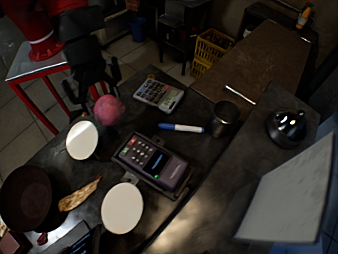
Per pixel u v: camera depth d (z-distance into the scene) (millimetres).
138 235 374
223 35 1604
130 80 628
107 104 373
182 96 582
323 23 943
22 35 2487
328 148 120
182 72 1917
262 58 748
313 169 128
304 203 114
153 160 434
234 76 665
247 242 208
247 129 305
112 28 2036
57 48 736
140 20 2170
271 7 1145
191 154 490
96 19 304
